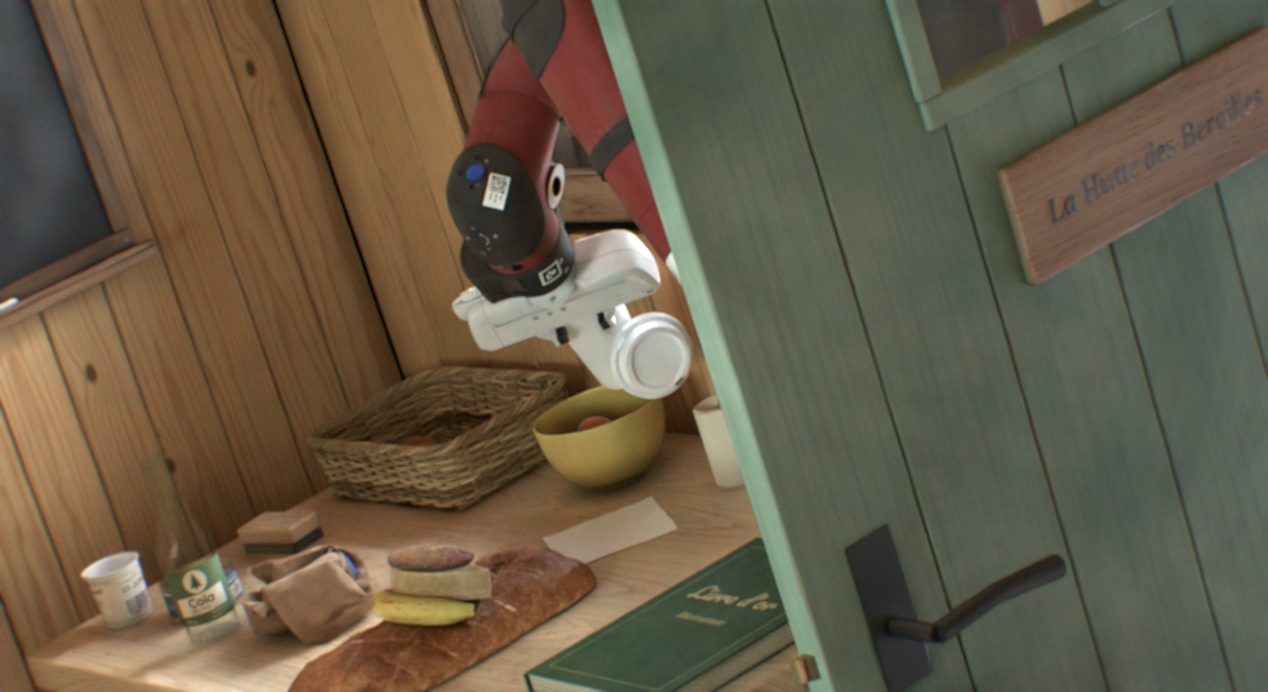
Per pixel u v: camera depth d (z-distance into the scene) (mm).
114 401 4033
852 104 2341
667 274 3777
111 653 3762
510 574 3441
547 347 4016
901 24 2354
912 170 2376
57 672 3798
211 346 4114
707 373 3797
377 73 4049
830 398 2340
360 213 4207
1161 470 2535
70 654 3804
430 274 4143
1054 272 2448
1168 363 2535
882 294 2364
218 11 4106
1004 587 2371
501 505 3828
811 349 2328
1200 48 2541
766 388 2306
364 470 3958
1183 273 2540
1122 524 2513
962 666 2424
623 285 3456
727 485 3639
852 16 2338
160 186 4064
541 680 3228
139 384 4056
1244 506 2590
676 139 2252
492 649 3377
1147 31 2507
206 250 4106
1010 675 2452
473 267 3386
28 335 3959
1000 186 2422
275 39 4158
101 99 4010
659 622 3252
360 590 3584
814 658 2353
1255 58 2563
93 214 3997
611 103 2872
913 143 2375
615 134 2870
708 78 2266
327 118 4174
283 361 4179
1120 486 2510
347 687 3318
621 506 3693
